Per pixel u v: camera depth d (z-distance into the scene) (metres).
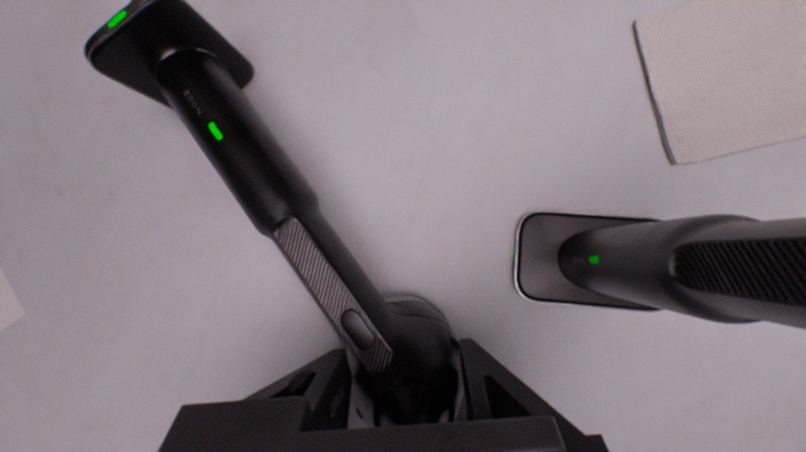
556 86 0.187
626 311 0.178
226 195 0.200
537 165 0.186
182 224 0.202
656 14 0.180
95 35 0.134
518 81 0.189
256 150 0.147
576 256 0.151
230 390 0.194
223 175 0.149
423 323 0.149
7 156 0.214
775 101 0.173
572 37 0.188
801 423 0.169
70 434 0.201
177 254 0.201
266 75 0.202
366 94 0.196
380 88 0.196
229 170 0.146
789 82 0.173
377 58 0.197
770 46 0.174
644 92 0.183
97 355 0.202
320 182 0.196
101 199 0.207
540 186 0.185
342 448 0.080
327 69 0.199
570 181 0.184
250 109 0.159
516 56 0.190
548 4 0.190
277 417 0.088
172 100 0.153
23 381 0.205
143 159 0.206
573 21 0.188
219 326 0.196
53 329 0.205
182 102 0.149
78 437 0.200
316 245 0.142
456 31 0.194
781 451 0.169
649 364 0.176
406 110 0.194
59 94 0.213
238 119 0.150
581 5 0.188
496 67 0.191
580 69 0.187
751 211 0.176
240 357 0.194
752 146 0.173
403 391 0.128
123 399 0.199
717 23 0.177
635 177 0.181
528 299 0.176
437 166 0.191
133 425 0.198
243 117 0.152
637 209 0.181
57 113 0.212
